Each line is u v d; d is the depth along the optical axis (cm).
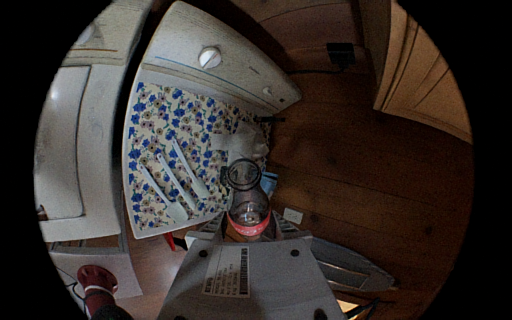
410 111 19.1
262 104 61.9
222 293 5.0
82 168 15.5
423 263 21.1
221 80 40.1
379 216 47.1
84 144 15.2
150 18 18.1
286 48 46.9
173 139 36.9
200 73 33.8
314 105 66.7
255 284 5.8
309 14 22.4
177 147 38.6
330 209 64.8
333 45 33.9
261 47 49.0
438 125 12.6
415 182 33.8
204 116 44.4
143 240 100.3
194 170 46.1
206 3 19.6
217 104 47.1
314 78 63.9
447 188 17.7
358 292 46.8
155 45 17.6
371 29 14.6
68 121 9.0
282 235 11.2
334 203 63.5
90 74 10.1
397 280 29.8
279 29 34.3
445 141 17.7
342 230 60.0
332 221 63.9
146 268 99.9
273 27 33.6
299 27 30.8
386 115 42.1
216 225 13.3
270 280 6.0
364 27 17.1
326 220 66.1
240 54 31.4
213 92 44.3
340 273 53.1
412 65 6.5
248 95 52.7
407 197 36.9
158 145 34.1
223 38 24.1
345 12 15.3
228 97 50.2
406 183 37.6
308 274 6.2
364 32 19.4
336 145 61.7
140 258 95.4
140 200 31.7
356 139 54.6
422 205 29.9
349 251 52.3
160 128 33.3
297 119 74.0
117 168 41.5
